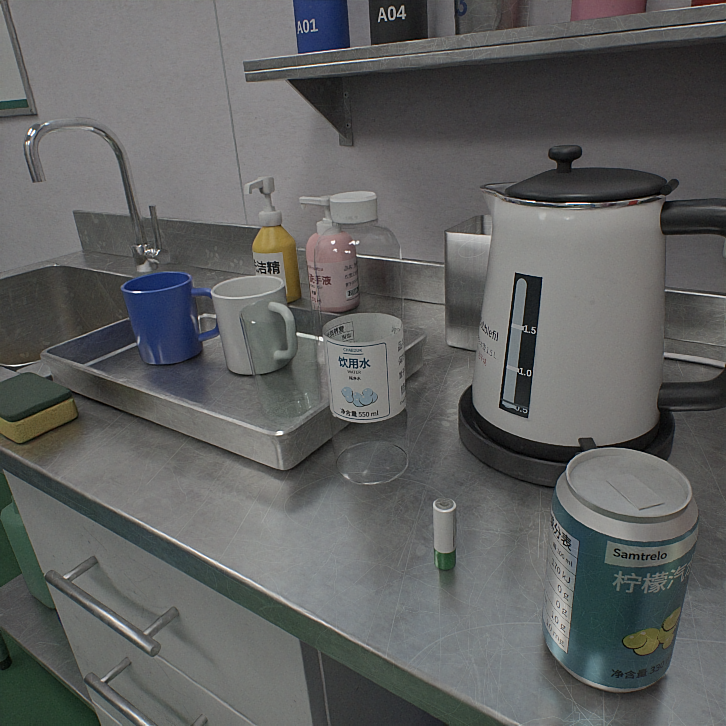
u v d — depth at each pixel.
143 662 0.652
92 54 1.106
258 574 0.400
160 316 0.678
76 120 0.986
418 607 0.365
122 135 1.145
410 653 0.336
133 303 0.674
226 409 0.596
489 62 0.655
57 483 0.521
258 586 0.391
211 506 0.470
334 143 0.878
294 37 0.848
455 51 0.580
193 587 0.507
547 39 0.531
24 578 1.285
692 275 0.672
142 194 1.179
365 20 0.778
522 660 0.327
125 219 1.219
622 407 0.444
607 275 0.410
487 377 0.488
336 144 0.876
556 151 0.438
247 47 0.901
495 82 0.715
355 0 0.775
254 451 0.509
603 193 0.395
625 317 0.422
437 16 0.724
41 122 0.945
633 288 0.417
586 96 0.665
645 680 0.293
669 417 0.502
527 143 0.720
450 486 0.472
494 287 0.466
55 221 1.402
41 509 0.652
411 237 0.864
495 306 0.466
